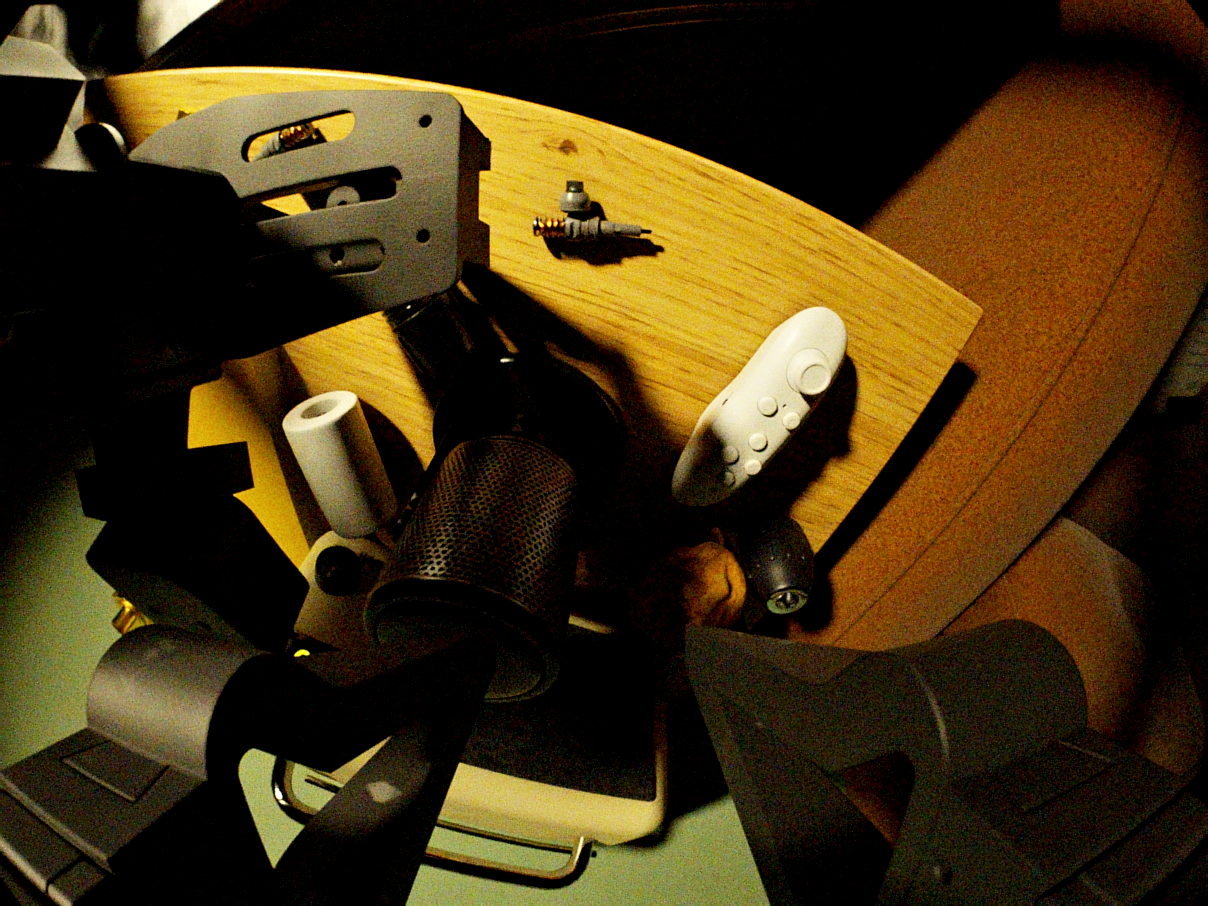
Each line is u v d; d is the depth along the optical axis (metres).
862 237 0.179
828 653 0.061
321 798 0.258
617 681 0.277
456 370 0.229
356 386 0.237
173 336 0.071
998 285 0.233
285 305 0.087
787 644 0.071
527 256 0.195
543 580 0.137
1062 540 0.328
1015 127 0.213
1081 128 0.157
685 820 0.335
